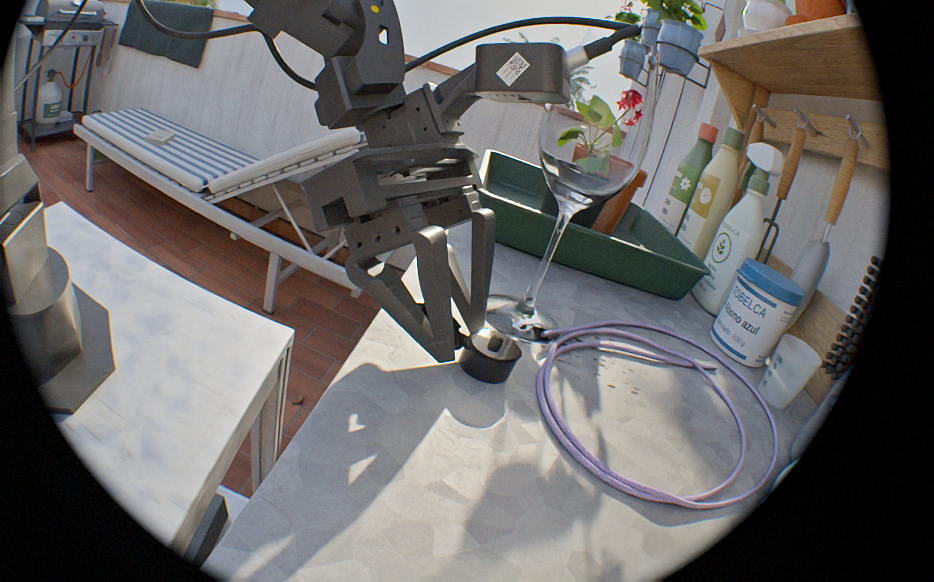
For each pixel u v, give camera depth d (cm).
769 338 30.6
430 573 9.9
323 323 153.6
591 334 32.8
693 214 57.3
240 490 70.1
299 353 131.8
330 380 124.7
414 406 19.8
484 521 13.2
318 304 164.5
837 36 25.0
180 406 28.0
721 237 47.0
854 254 30.9
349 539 10.7
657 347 32.5
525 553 11.5
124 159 148.3
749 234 41.6
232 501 55.9
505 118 179.0
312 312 157.7
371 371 21.5
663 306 43.3
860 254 29.5
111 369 26.2
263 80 196.5
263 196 209.0
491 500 14.5
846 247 33.2
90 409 20.8
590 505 14.6
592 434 20.3
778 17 45.0
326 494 12.6
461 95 22.3
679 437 20.4
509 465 17.0
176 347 34.7
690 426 21.7
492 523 13.1
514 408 21.6
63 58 196.2
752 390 26.7
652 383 26.9
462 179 28.0
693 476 16.5
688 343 35.0
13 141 18.7
